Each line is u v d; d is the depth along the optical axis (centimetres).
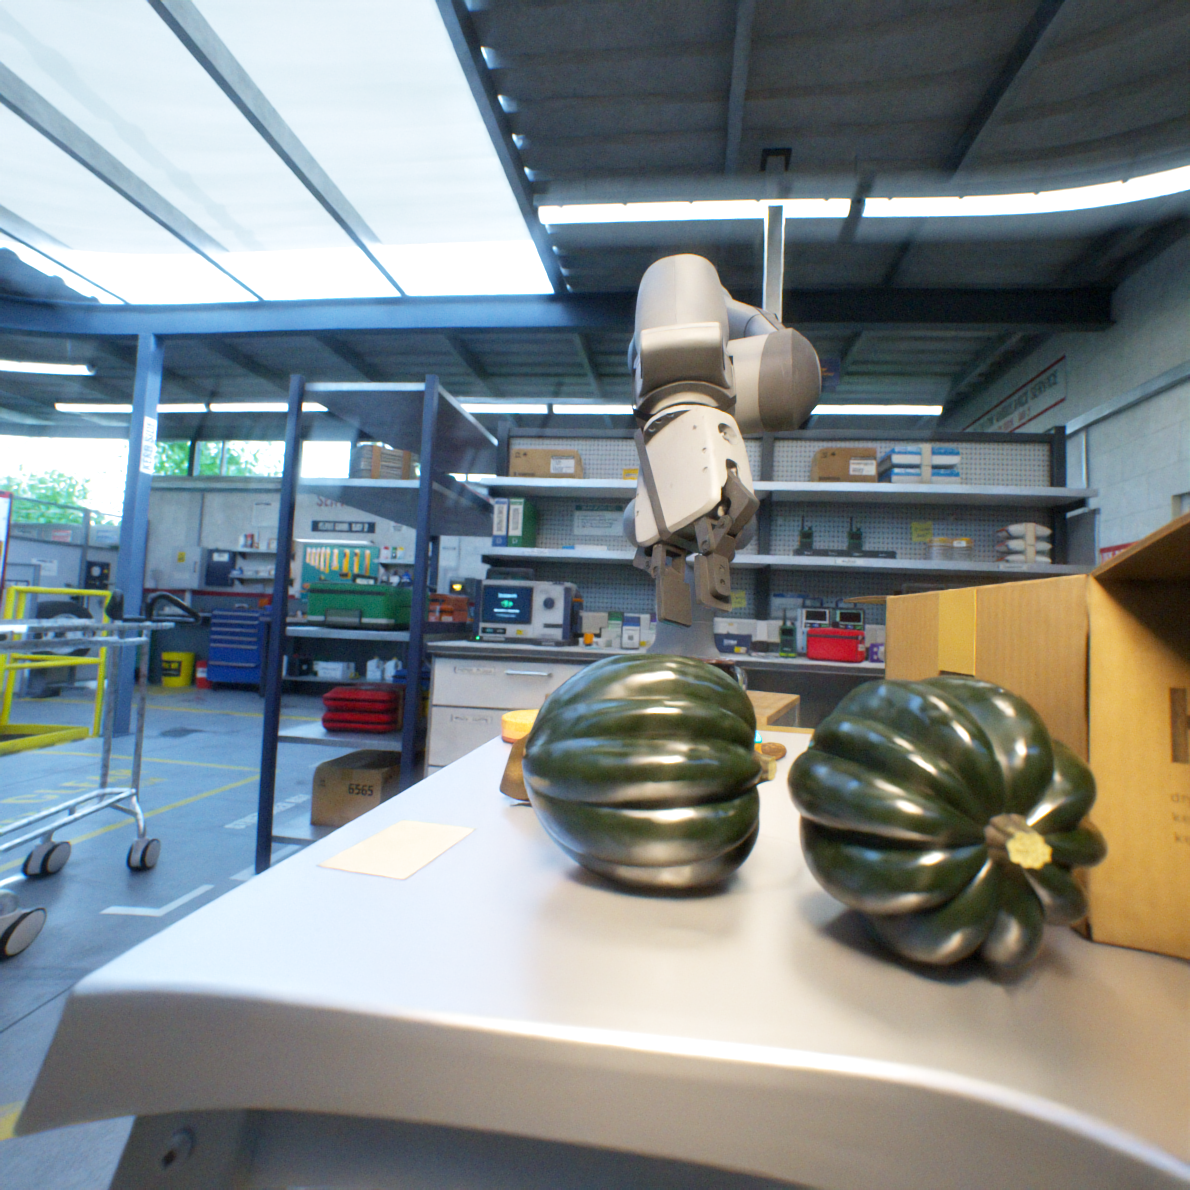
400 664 727.5
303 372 666.0
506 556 295.3
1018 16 262.1
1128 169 290.2
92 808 224.6
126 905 212.3
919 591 290.3
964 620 38.7
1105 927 27.1
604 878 30.9
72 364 563.6
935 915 22.3
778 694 132.6
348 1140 22.9
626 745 28.0
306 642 786.4
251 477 807.4
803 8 252.8
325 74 292.5
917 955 23.1
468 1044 20.0
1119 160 330.9
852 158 332.9
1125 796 27.3
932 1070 18.7
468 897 29.0
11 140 368.7
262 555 800.5
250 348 607.7
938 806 22.0
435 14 261.6
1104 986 24.1
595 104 302.6
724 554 48.9
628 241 412.7
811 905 29.7
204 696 704.8
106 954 185.0
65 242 447.9
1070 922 22.6
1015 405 534.4
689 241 409.6
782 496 289.8
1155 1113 19.0
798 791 26.2
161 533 819.3
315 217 398.6
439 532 378.3
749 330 76.3
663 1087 19.2
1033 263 417.5
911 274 433.4
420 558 241.4
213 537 810.0
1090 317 415.0
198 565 796.0
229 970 22.0
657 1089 19.2
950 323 420.5
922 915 22.7
